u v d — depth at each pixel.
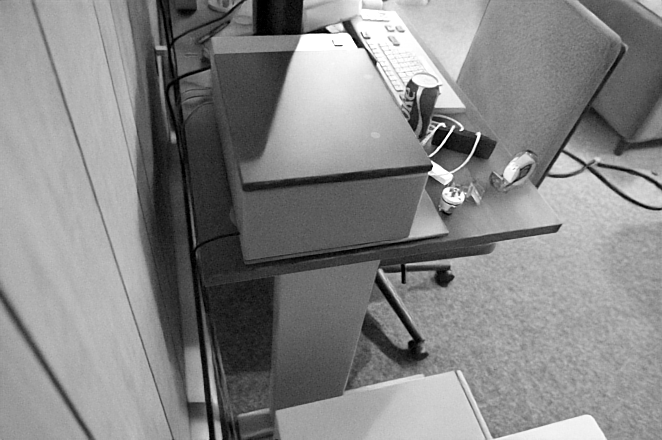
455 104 1.080
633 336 1.654
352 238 0.766
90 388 0.302
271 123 0.721
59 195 0.287
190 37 1.093
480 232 0.848
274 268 0.756
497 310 1.666
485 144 0.924
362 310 0.995
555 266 1.827
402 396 1.026
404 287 1.689
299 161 0.671
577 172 2.191
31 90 0.259
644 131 2.172
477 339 1.582
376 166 0.681
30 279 0.222
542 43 1.047
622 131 2.239
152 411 0.560
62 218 0.287
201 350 1.342
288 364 1.075
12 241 0.206
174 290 1.208
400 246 0.808
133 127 0.737
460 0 3.357
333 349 1.081
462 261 1.795
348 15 1.253
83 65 0.409
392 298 1.528
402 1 3.191
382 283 1.552
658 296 1.783
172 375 0.866
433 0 3.309
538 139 1.074
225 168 0.887
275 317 0.954
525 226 0.870
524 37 1.105
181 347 1.202
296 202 0.677
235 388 1.390
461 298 1.683
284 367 1.080
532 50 1.080
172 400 0.809
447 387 1.050
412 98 0.935
